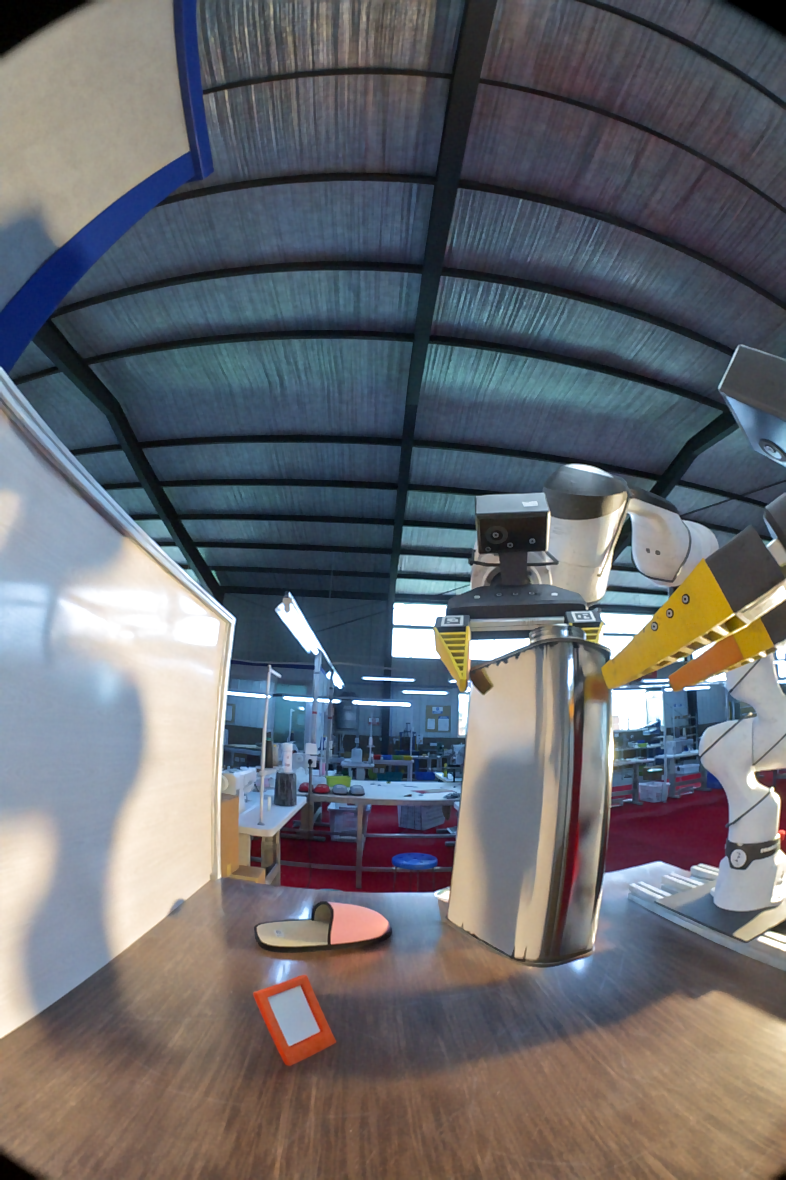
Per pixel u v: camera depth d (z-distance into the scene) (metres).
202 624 0.942
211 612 0.998
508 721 0.247
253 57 1.036
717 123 1.093
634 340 4.554
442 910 0.770
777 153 1.017
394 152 2.329
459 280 4.034
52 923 0.304
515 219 3.043
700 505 8.353
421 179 2.573
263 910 0.758
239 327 4.755
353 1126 0.182
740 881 0.521
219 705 1.044
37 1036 0.150
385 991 0.483
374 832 4.853
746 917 0.455
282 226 3.161
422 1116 0.203
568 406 6.437
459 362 5.596
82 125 0.239
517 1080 0.254
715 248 2.647
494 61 1.207
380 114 1.874
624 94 1.228
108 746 0.535
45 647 0.400
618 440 6.982
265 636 12.428
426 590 12.629
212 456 7.559
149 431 6.768
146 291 3.749
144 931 0.524
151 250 3.107
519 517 0.360
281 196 2.762
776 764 0.559
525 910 0.179
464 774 0.277
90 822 0.455
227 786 2.060
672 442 6.806
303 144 2.154
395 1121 0.194
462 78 1.258
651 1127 0.115
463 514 9.327
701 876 0.765
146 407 6.240
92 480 0.453
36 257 0.379
